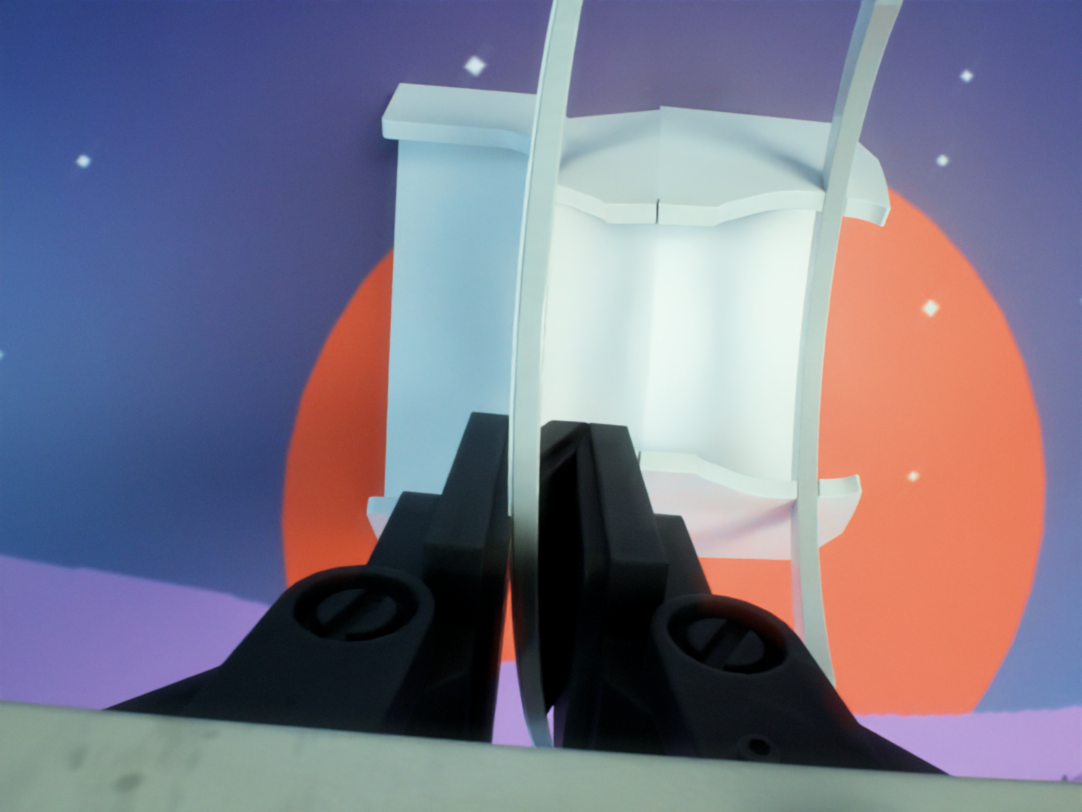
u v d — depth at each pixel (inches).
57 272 10.66
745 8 11.12
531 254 2.56
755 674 2.02
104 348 10.84
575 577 2.80
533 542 2.73
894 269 11.76
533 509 2.69
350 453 11.32
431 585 2.41
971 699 12.72
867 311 11.80
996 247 11.87
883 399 11.98
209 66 10.55
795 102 11.34
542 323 2.55
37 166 10.48
